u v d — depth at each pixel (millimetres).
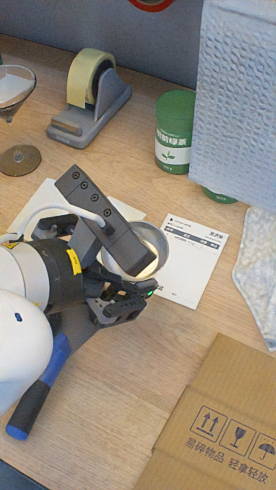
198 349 723
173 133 827
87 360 717
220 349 713
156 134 865
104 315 516
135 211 862
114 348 727
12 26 1181
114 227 486
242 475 613
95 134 957
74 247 519
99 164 925
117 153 939
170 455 632
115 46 1080
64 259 496
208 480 612
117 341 733
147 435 656
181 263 803
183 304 761
